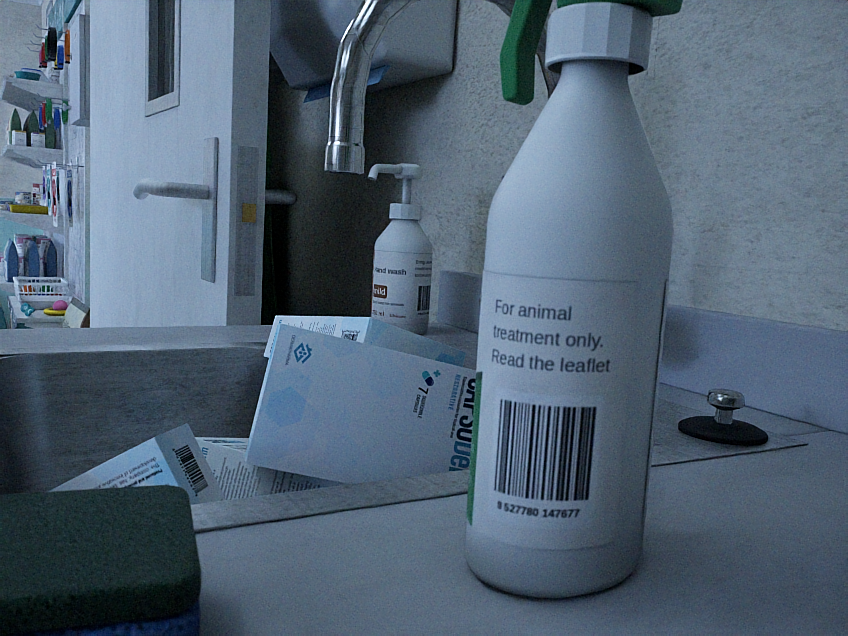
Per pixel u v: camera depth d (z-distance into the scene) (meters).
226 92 0.830
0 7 5.569
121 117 1.292
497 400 0.234
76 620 0.162
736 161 0.555
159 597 0.167
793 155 0.517
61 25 3.974
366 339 0.514
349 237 1.126
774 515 0.325
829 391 0.479
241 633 0.210
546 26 0.530
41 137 4.064
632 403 0.239
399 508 0.307
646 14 0.235
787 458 0.411
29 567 0.172
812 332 0.488
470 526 0.250
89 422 0.585
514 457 0.232
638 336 0.236
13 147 3.852
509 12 0.525
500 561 0.238
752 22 0.543
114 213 1.359
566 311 0.224
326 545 0.268
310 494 0.312
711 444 0.424
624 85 0.243
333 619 0.220
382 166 0.735
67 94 3.907
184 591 0.170
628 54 0.233
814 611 0.243
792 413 0.501
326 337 0.472
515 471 0.232
